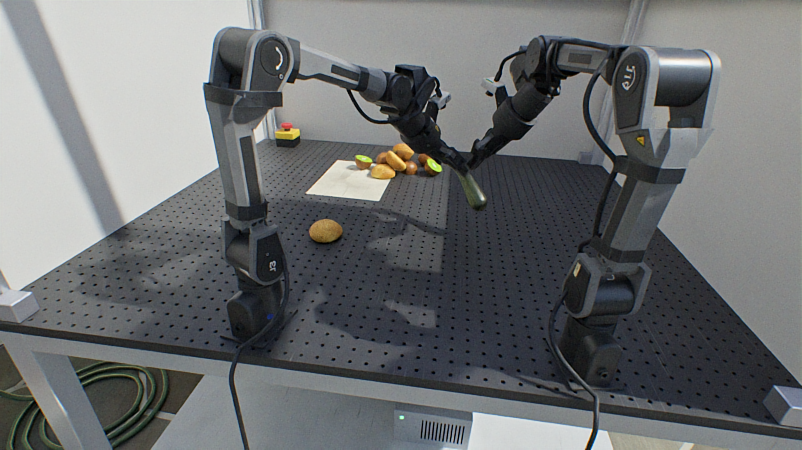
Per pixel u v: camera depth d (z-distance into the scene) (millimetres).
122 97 895
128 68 903
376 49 1414
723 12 862
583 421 592
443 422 1076
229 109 485
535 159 1493
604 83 1370
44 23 714
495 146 823
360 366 594
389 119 793
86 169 824
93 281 747
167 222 956
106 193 878
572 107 1418
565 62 600
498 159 1476
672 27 1065
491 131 796
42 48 715
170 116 1051
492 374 591
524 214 1074
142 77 946
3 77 659
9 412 1428
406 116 763
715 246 813
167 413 1452
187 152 1132
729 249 772
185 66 1090
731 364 628
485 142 800
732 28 828
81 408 799
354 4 1358
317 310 700
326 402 1237
